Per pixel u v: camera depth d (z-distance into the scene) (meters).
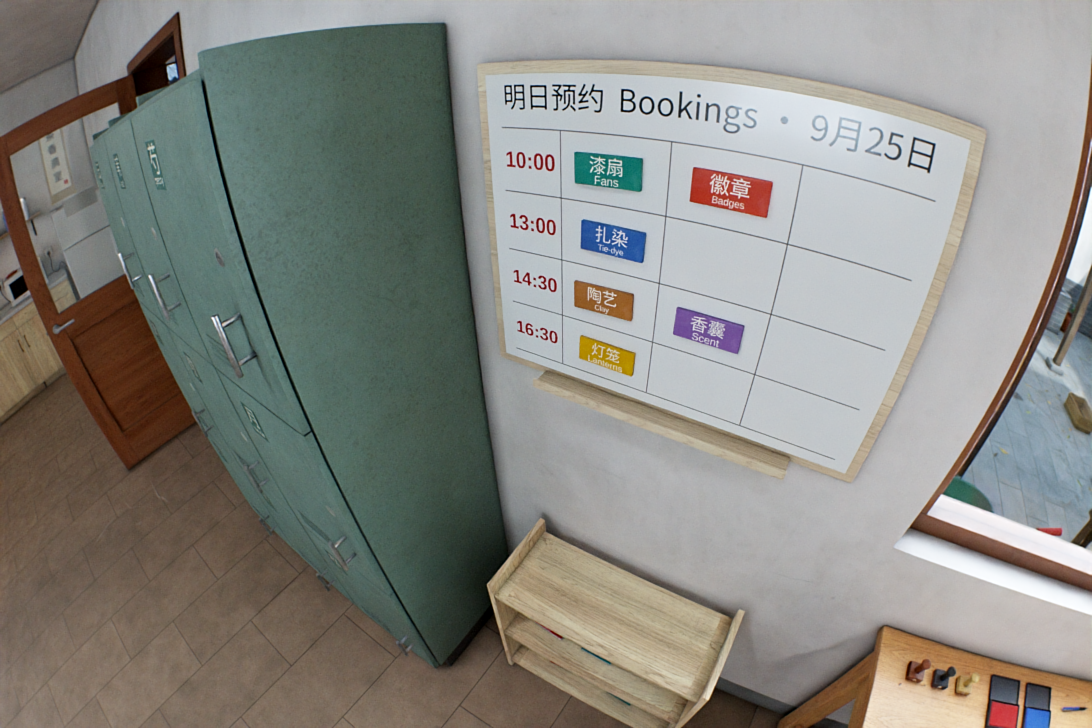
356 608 1.655
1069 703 0.470
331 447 0.780
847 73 0.430
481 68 0.671
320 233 0.633
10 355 2.420
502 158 0.748
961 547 0.700
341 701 1.348
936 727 0.601
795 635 1.016
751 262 0.620
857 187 0.486
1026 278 0.408
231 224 0.512
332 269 0.674
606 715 1.341
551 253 0.803
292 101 0.513
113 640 1.338
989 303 0.458
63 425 2.467
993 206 0.399
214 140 0.452
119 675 1.216
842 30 0.402
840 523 0.777
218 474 2.194
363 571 1.070
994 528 0.666
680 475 0.943
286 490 1.090
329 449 0.777
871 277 0.532
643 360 0.819
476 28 0.648
